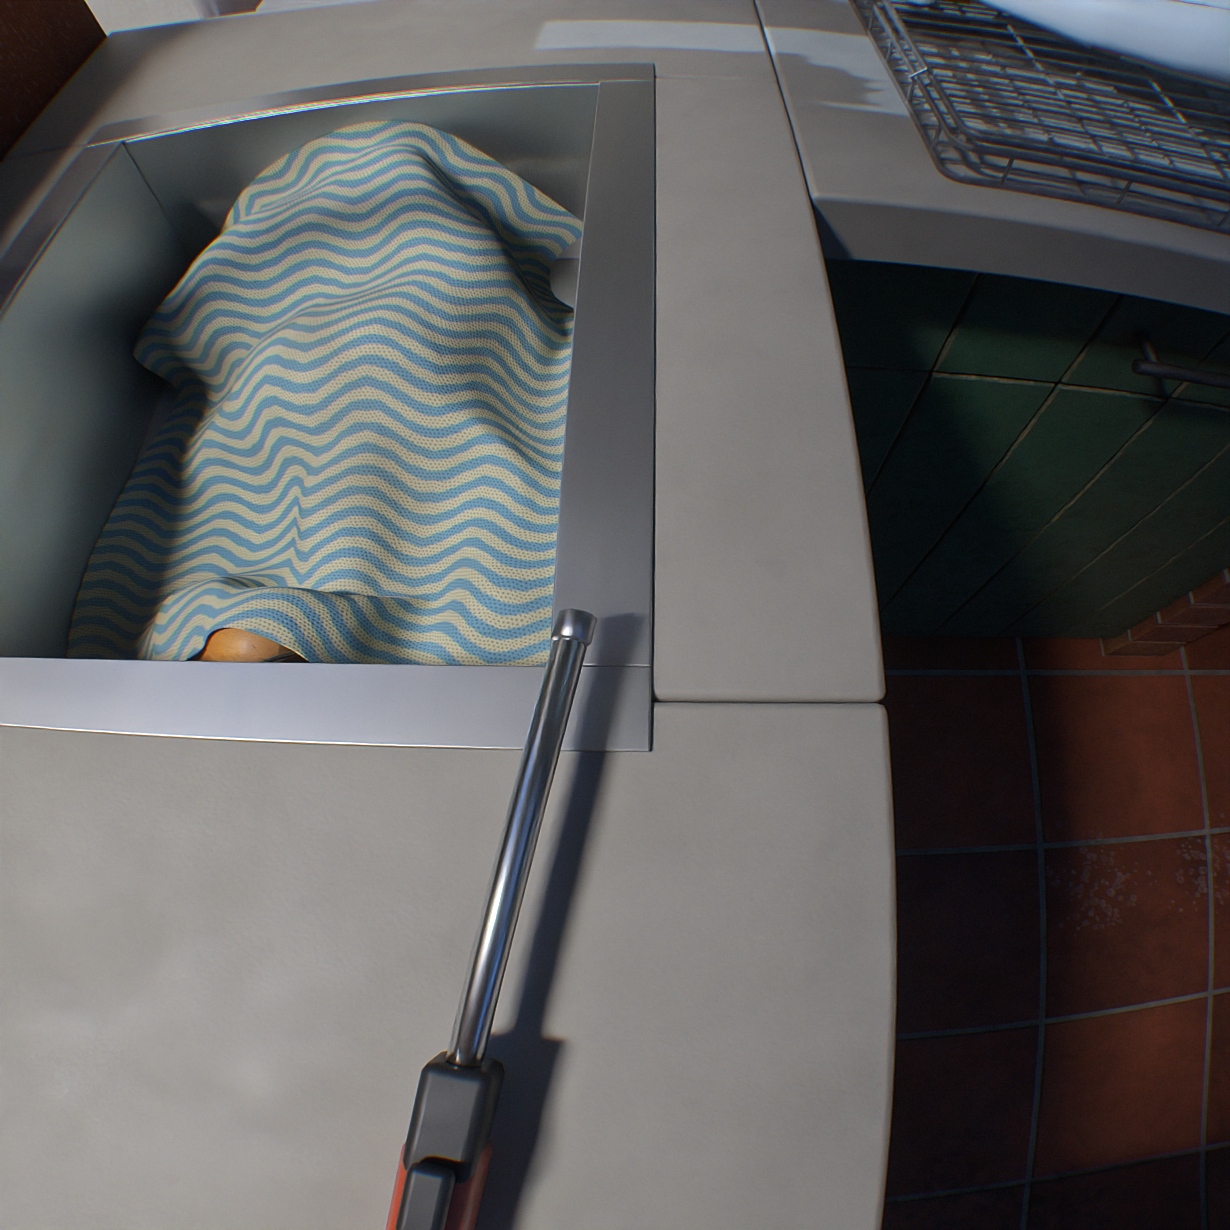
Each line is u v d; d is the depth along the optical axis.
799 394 0.292
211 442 0.445
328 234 0.422
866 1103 0.205
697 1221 0.191
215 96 0.400
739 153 0.351
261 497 0.457
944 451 0.648
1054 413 0.579
